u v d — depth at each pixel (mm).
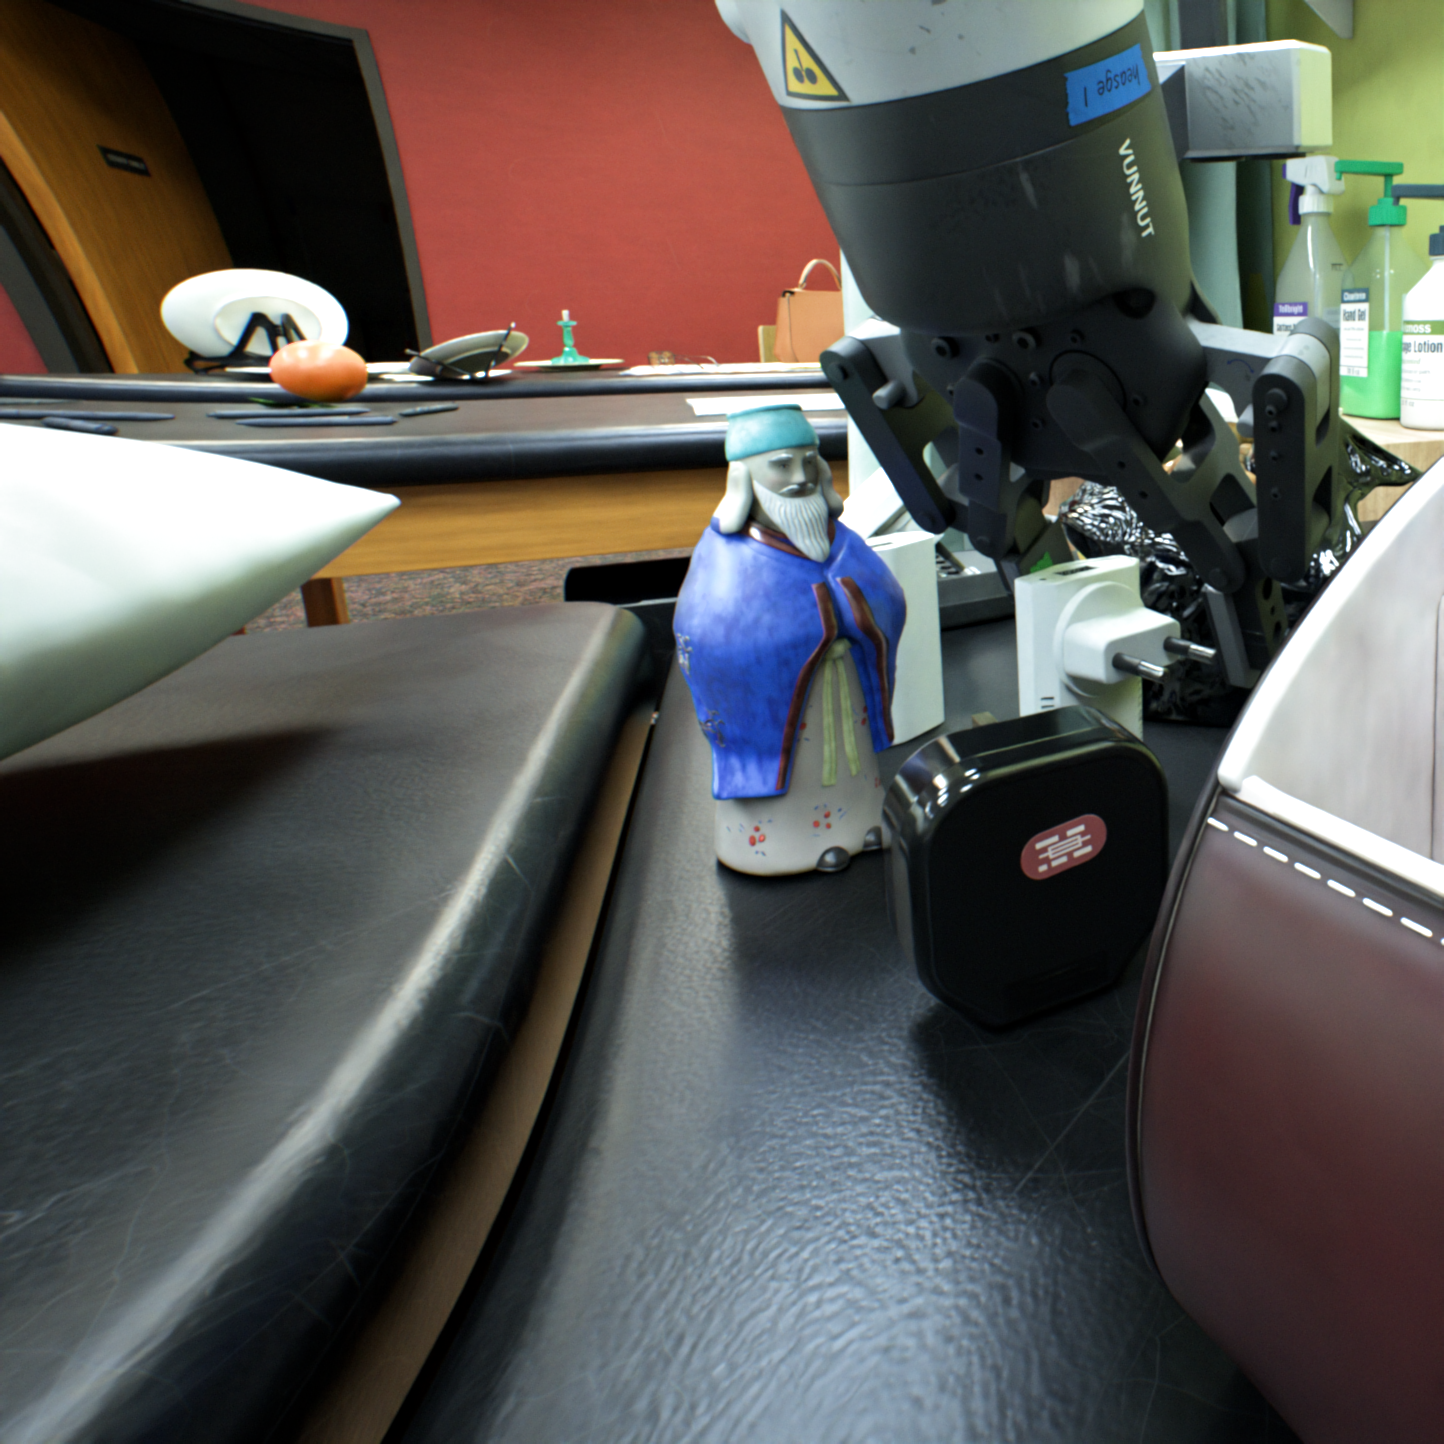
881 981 218
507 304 5074
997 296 197
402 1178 189
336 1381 173
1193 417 258
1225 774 118
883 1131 178
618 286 5264
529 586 3560
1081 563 306
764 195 5480
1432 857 148
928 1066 193
